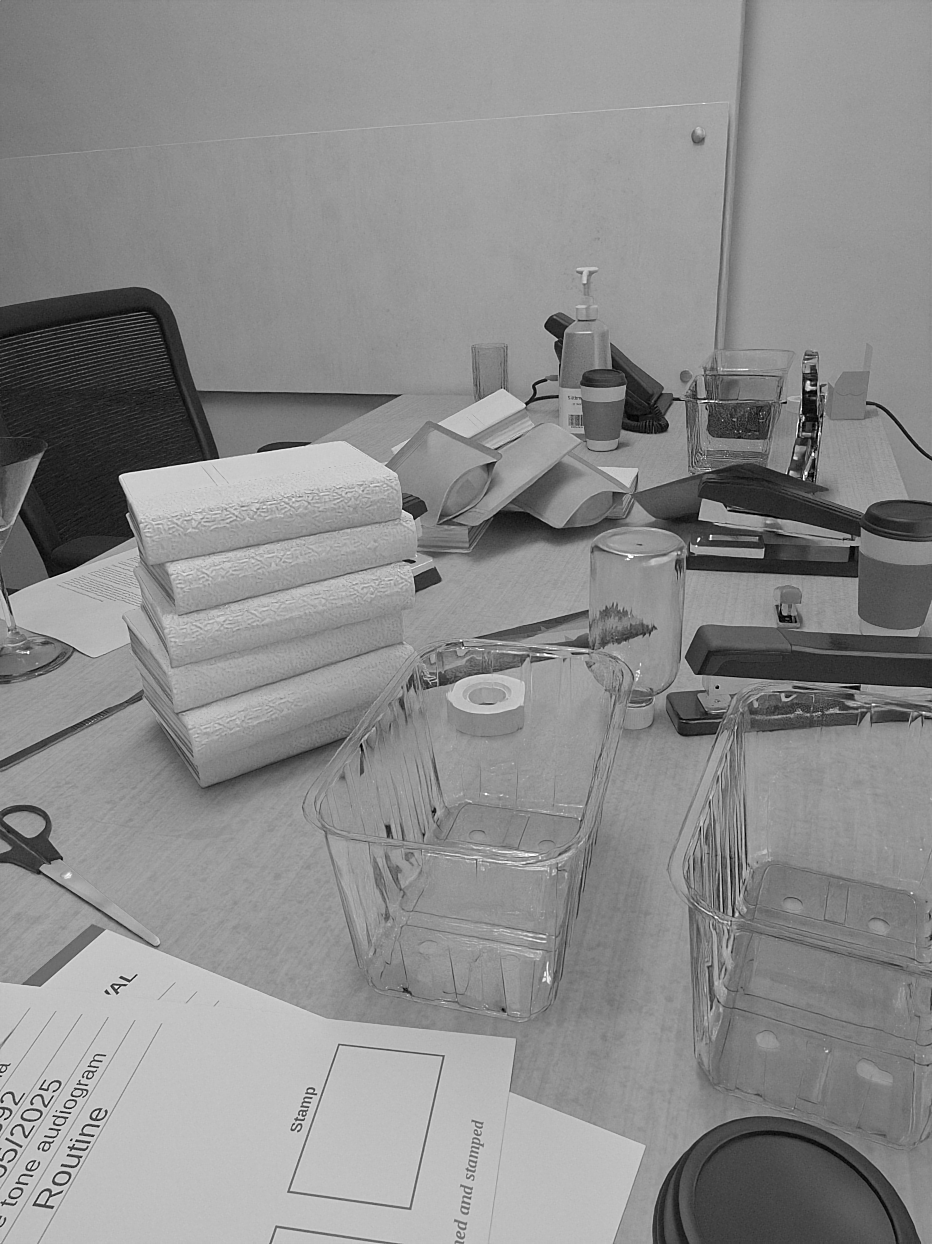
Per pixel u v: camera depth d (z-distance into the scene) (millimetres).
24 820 559
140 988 432
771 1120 244
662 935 450
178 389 1716
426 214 1629
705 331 1562
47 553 1372
